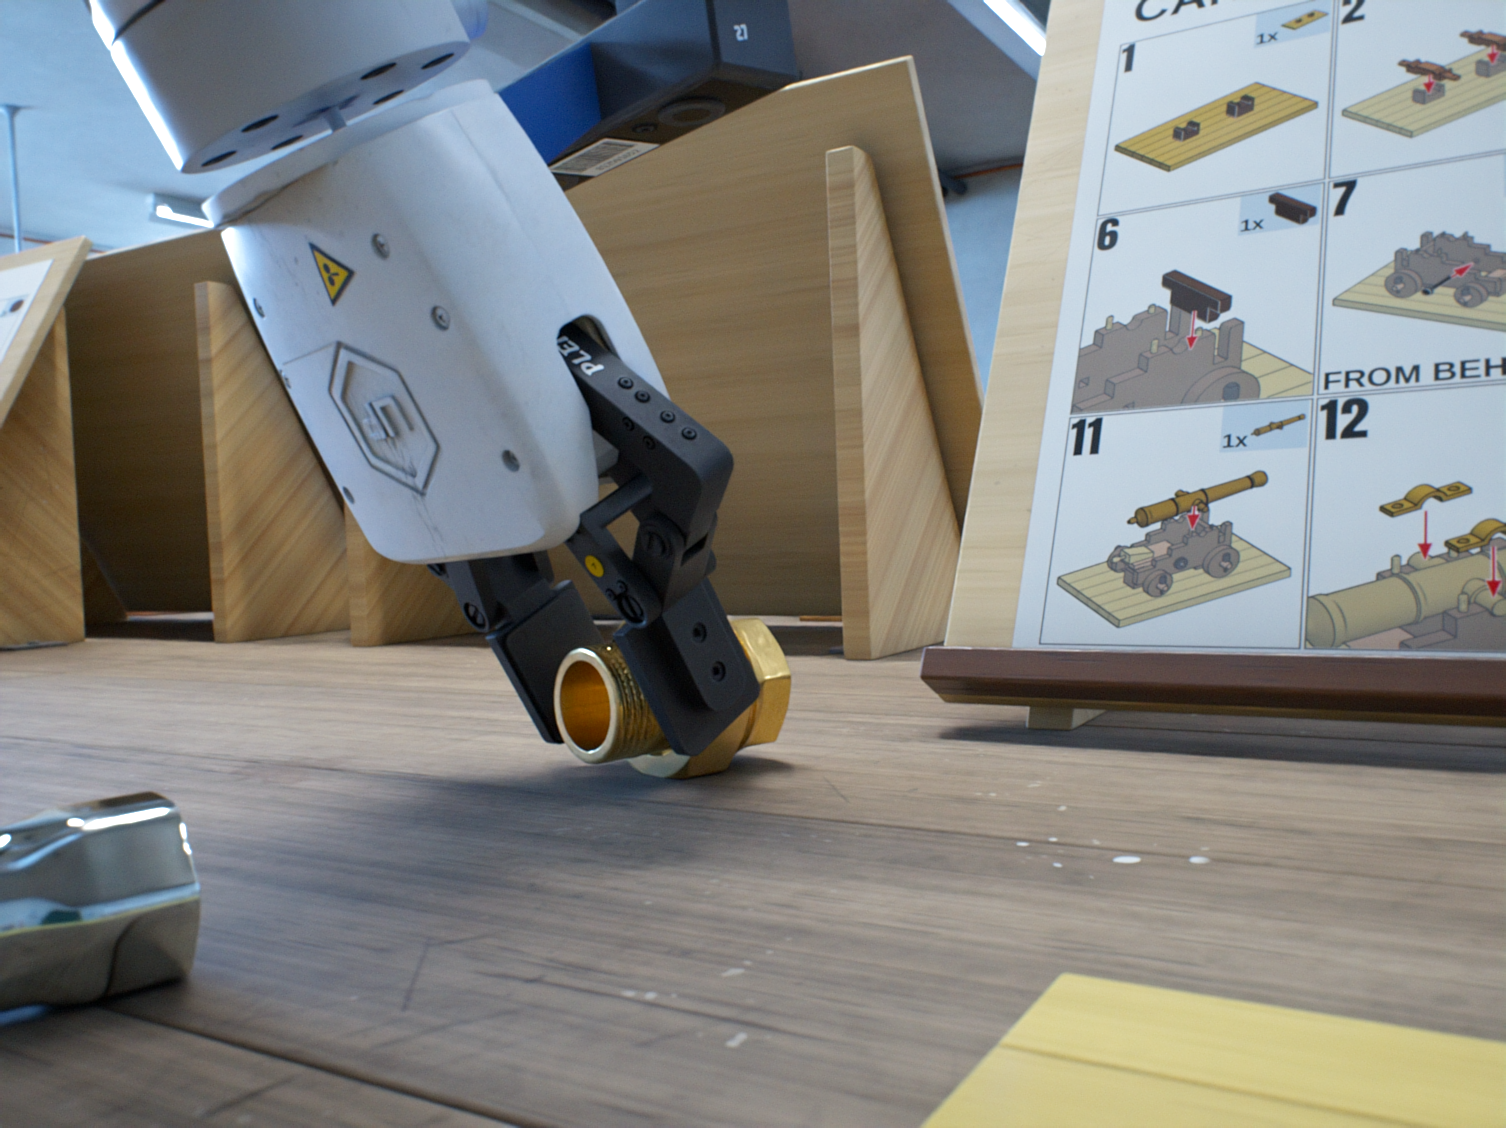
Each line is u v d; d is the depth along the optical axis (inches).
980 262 213.66
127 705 22.35
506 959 8.27
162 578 46.01
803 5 144.60
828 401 29.05
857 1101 6.07
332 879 10.39
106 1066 6.83
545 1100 6.21
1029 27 149.55
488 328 10.69
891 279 25.91
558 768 14.85
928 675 15.92
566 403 11.10
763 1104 6.07
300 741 17.59
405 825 12.22
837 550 31.27
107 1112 6.27
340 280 11.18
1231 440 15.98
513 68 160.77
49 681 26.96
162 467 42.29
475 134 10.85
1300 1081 5.09
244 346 35.82
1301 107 17.67
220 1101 6.34
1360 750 14.12
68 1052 7.04
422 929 8.97
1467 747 14.07
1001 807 12.02
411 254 10.52
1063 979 6.29
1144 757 14.18
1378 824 10.88
